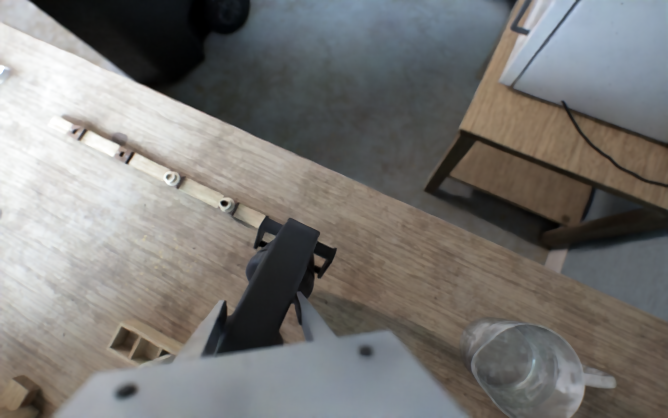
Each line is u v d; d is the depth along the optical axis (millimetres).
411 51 1509
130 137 527
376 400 95
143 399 100
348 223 462
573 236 1069
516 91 780
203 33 1595
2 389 453
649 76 585
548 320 410
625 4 498
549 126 753
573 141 740
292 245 258
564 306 412
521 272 426
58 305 473
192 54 1515
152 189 502
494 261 432
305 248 261
